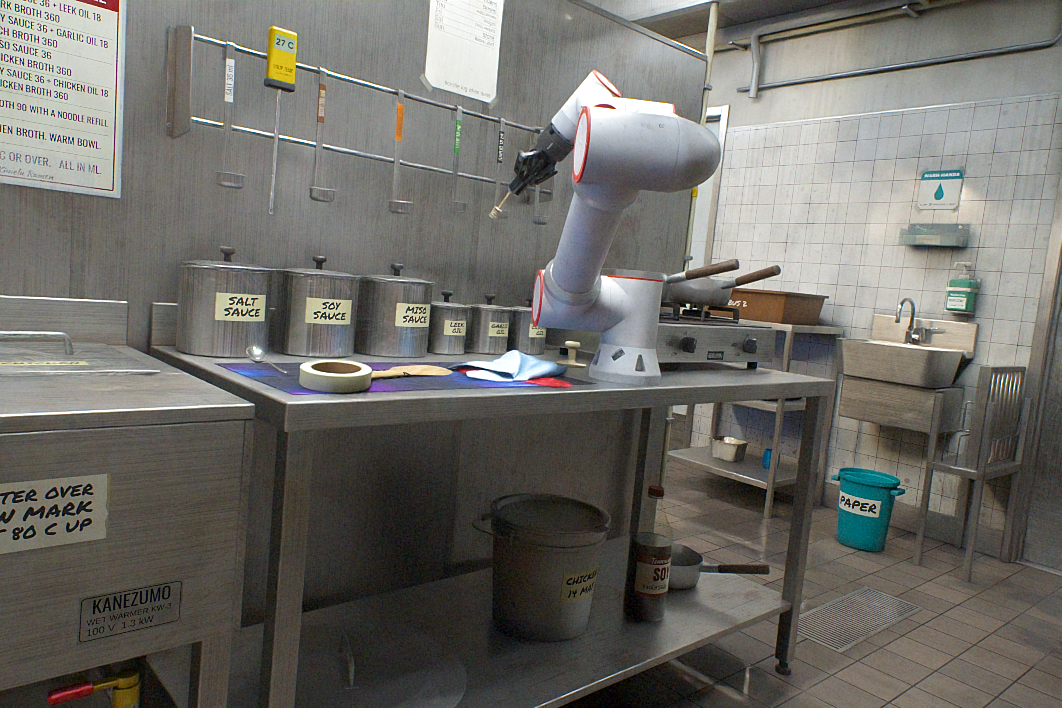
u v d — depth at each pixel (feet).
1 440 2.614
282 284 4.828
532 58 6.497
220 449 3.105
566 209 6.989
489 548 6.908
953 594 9.113
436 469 6.393
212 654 3.238
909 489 11.556
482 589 6.319
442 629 5.556
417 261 6.000
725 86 14.023
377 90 5.584
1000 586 9.556
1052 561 10.398
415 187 5.900
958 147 11.098
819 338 12.619
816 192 12.682
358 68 5.464
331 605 5.897
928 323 11.282
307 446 3.396
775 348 13.210
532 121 6.587
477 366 4.636
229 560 3.193
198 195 4.861
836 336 12.269
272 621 3.432
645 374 4.997
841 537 10.594
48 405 2.808
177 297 4.857
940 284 11.252
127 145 4.565
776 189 13.223
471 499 6.691
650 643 5.646
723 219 14.012
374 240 5.725
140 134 4.603
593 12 6.895
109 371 3.528
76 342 4.358
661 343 5.855
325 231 5.457
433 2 5.788
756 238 13.502
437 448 6.371
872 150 12.007
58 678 4.704
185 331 4.434
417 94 5.807
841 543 10.605
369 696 4.502
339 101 5.401
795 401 12.092
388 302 5.165
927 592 9.089
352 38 5.406
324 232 5.453
